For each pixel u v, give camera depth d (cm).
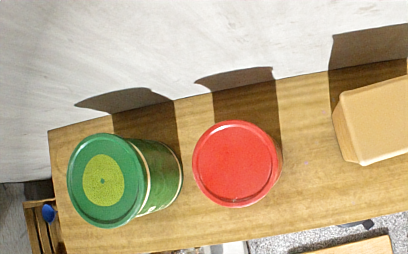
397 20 30.5
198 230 44.9
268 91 45.7
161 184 38.0
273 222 44.9
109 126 45.5
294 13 25.4
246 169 34.9
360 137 28.9
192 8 21.2
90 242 44.7
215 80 40.4
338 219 44.9
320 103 45.6
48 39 19.0
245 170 34.9
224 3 21.5
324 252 87.5
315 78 45.8
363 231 89.3
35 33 17.5
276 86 45.7
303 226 44.9
